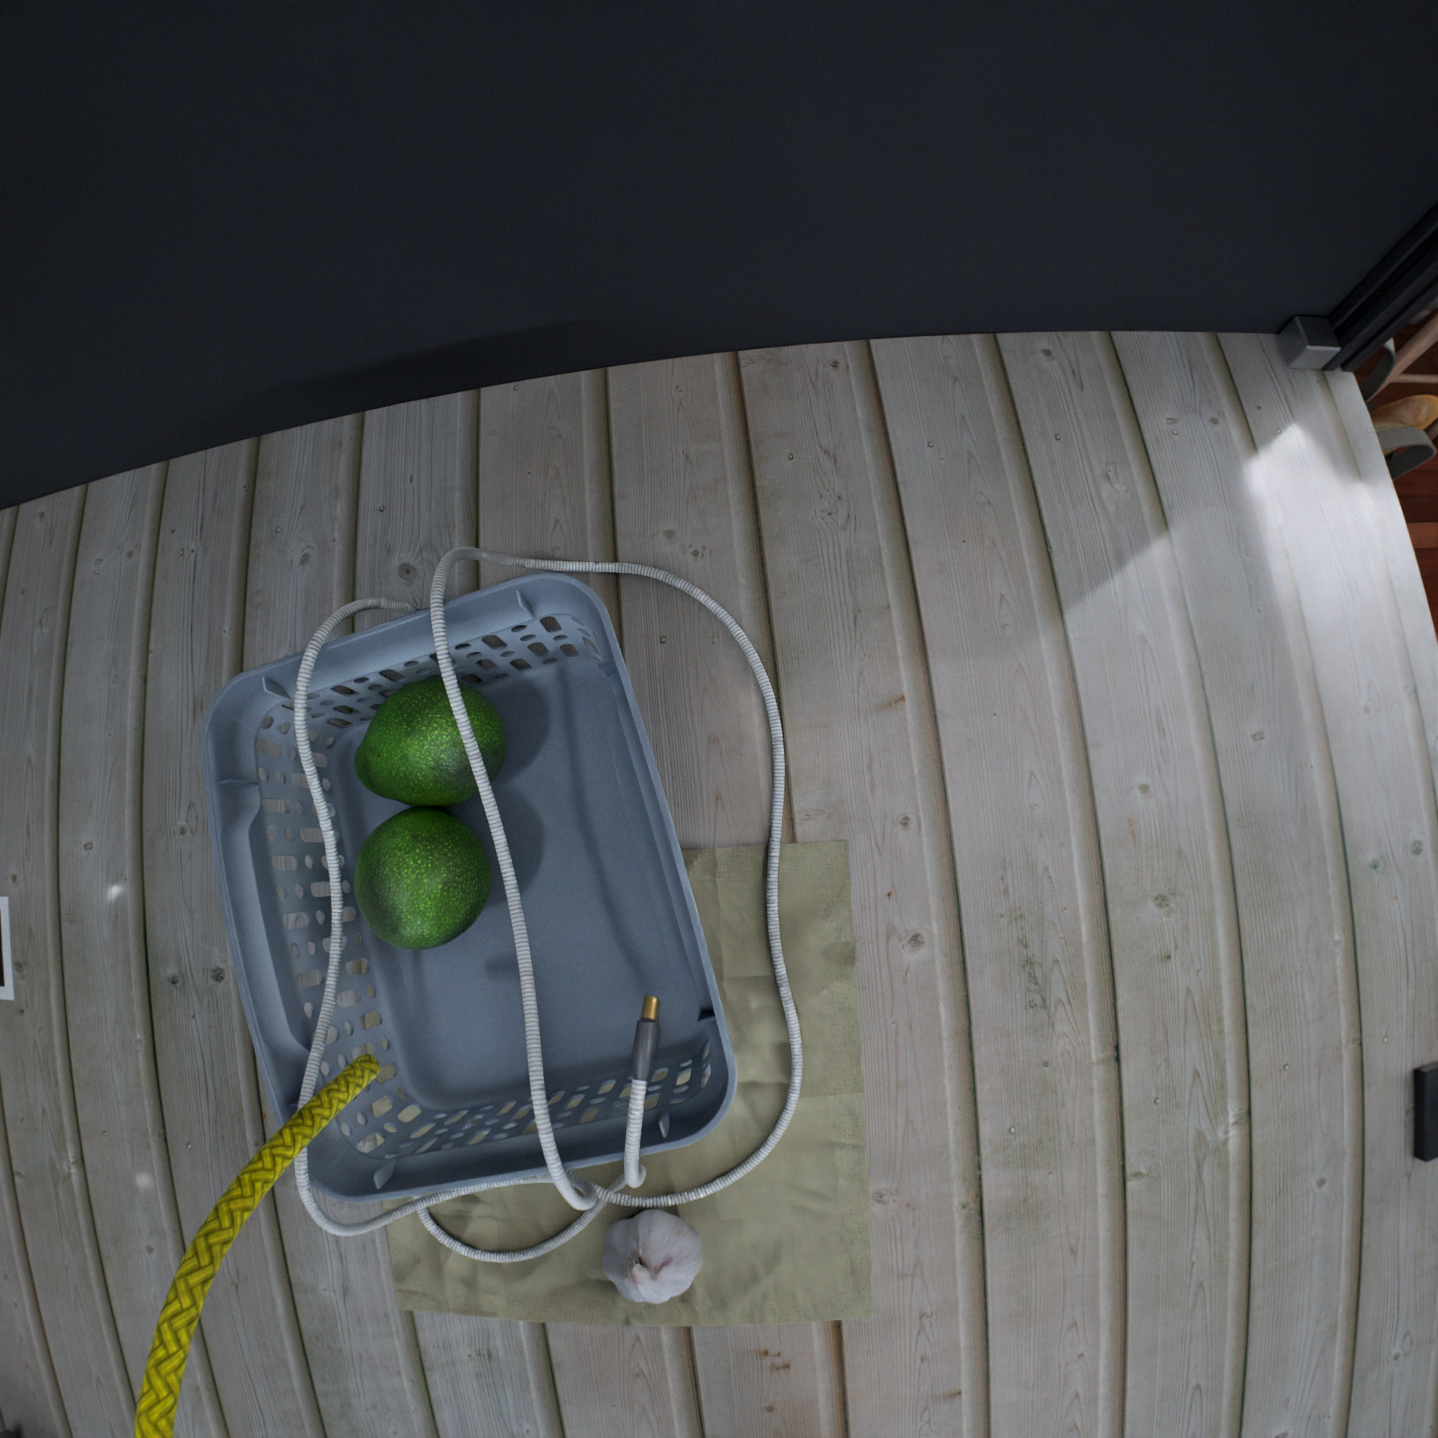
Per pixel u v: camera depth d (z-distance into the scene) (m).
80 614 0.463
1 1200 0.391
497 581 0.445
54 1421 0.357
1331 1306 0.334
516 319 0.408
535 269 0.370
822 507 0.440
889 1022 0.389
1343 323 0.410
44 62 0.188
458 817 0.417
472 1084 0.389
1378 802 0.389
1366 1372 0.322
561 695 0.427
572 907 0.405
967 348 0.454
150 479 0.478
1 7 0.162
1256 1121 0.362
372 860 0.331
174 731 0.442
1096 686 0.413
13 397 0.369
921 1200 0.370
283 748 0.380
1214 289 0.403
